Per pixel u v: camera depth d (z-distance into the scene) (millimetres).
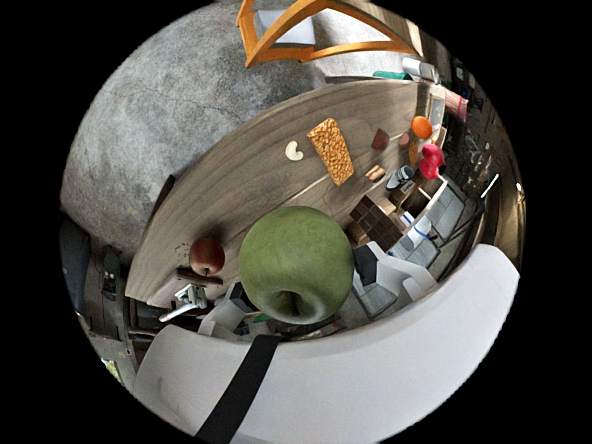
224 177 145
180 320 1210
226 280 346
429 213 2793
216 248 181
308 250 52
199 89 362
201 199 149
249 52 248
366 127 167
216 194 156
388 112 149
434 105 130
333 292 52
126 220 554
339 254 56
